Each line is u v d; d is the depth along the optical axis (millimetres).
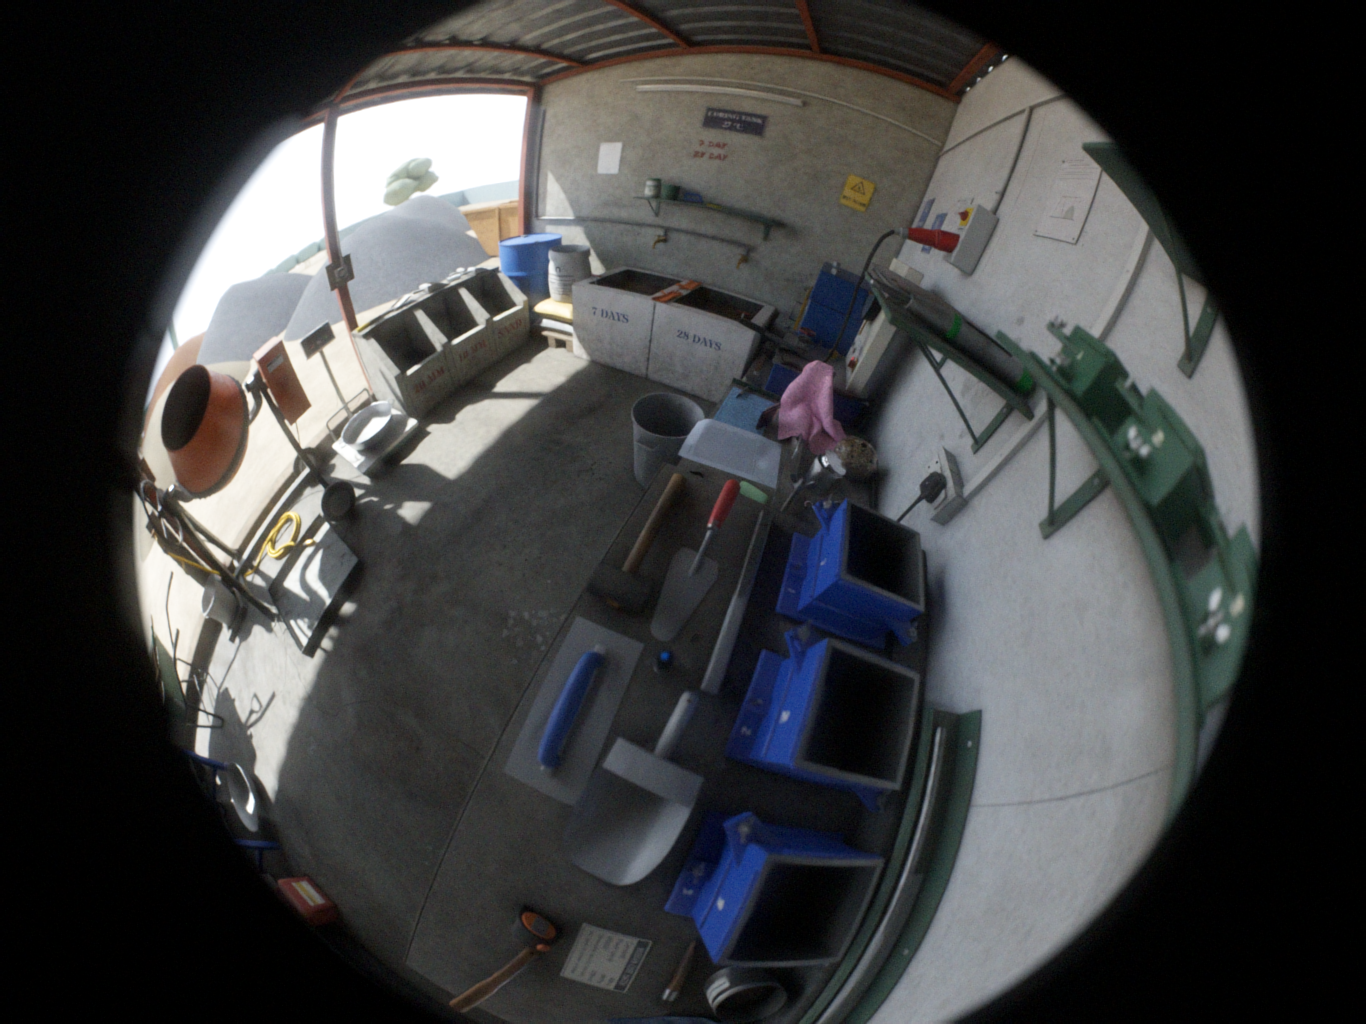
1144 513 72
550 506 1599
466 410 1883
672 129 1318
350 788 576
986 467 488
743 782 406
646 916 251
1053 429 228
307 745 565
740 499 719
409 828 604
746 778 410
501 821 299
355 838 431
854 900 203
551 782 356
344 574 1095
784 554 659
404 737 831
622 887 278
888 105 718
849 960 126
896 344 1279
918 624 528
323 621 913
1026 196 289
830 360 1330
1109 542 195
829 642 394
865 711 450
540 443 1826
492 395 2006
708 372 2172
